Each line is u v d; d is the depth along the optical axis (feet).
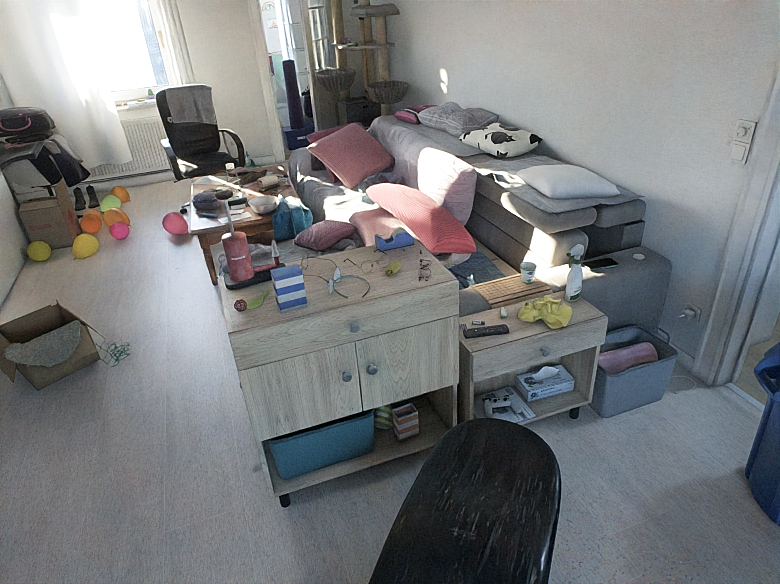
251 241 14.401
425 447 7.167
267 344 5.534
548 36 10.221
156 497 7.170
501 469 5.454
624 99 8.768
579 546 6.167
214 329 10.704
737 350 8.054
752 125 6.807
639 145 8.683
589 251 9.617
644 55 8.192
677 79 7.733
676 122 7.912
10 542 6.708
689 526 6.296
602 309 8.147
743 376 8.491
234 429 8.198
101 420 8.572
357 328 5.699
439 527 4.750
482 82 12.901
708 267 7.944
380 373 6.227
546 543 4.632
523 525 4.773
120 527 6.795
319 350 5.794
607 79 9.026
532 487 5.238
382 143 14.387
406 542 4.701
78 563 6.394
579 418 7.928
